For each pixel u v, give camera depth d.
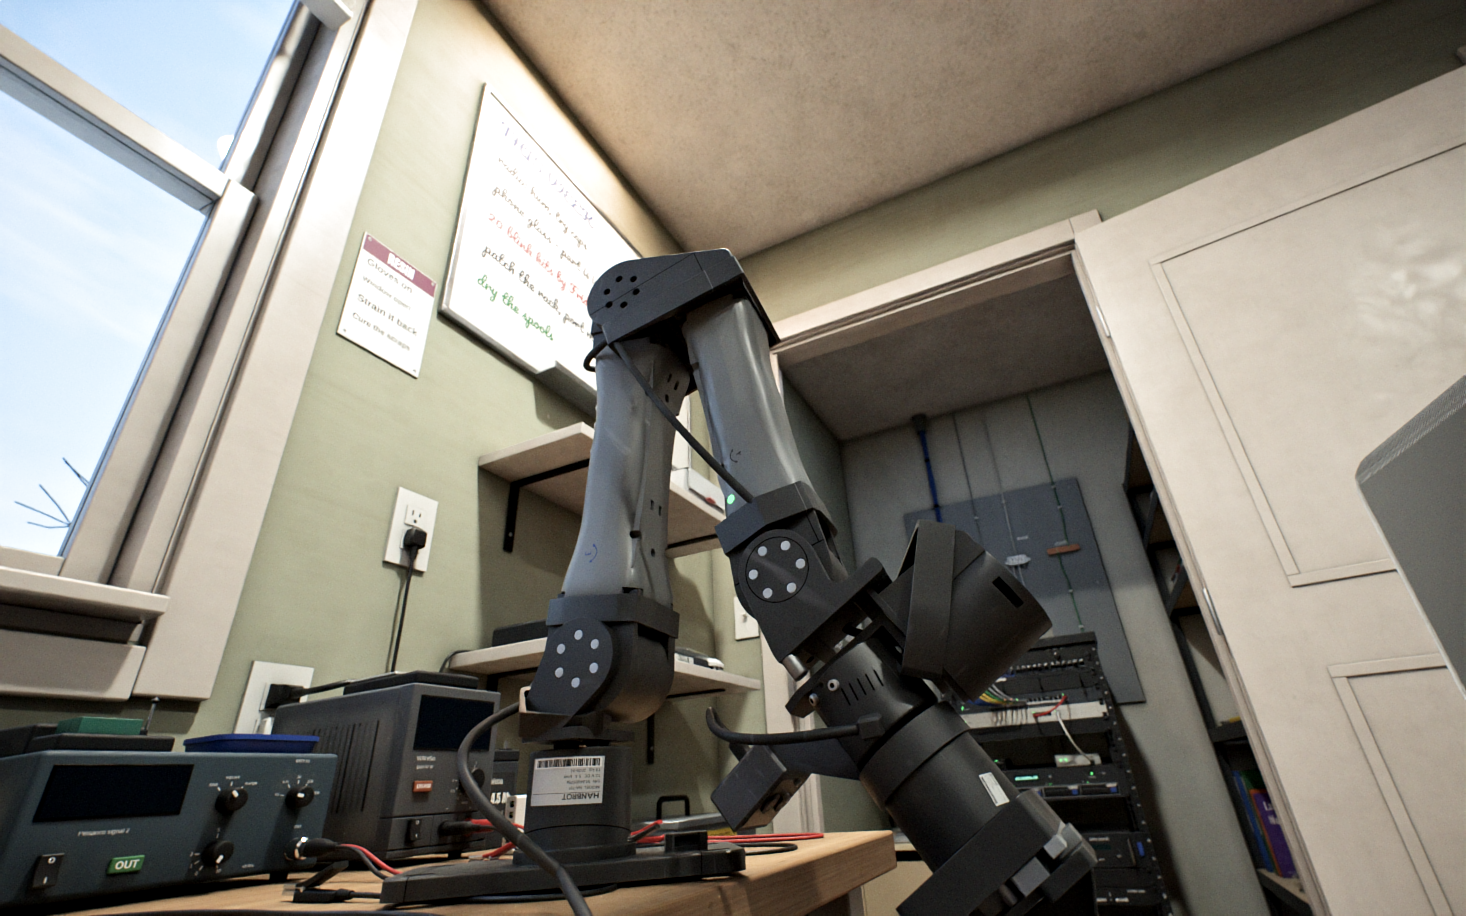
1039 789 2.037
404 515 0.983
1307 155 1.442
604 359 0.487
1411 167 1.324
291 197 0.949
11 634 0.578
